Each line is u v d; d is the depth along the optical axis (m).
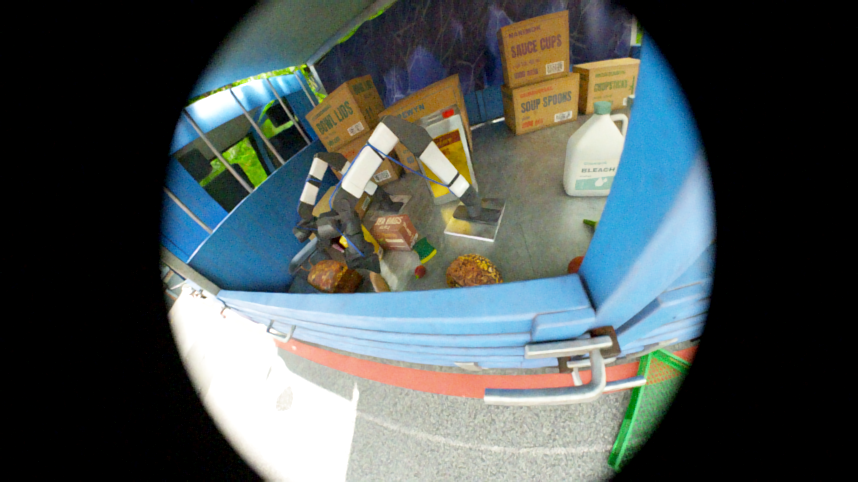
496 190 0.749
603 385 0.111
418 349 0.254
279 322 0.417
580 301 0.120
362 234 0.507
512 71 0.801
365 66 1.144
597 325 0.132
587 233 0.461
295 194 1.024
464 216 0.691
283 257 0.903
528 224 0.570
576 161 0.480
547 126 0.947
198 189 0.556
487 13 0.853
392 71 1.159
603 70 0.710
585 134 0.433
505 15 0.841
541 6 0.761
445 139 0.629
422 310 0.171
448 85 0.820
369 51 1.057
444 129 0.604
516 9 0.796
